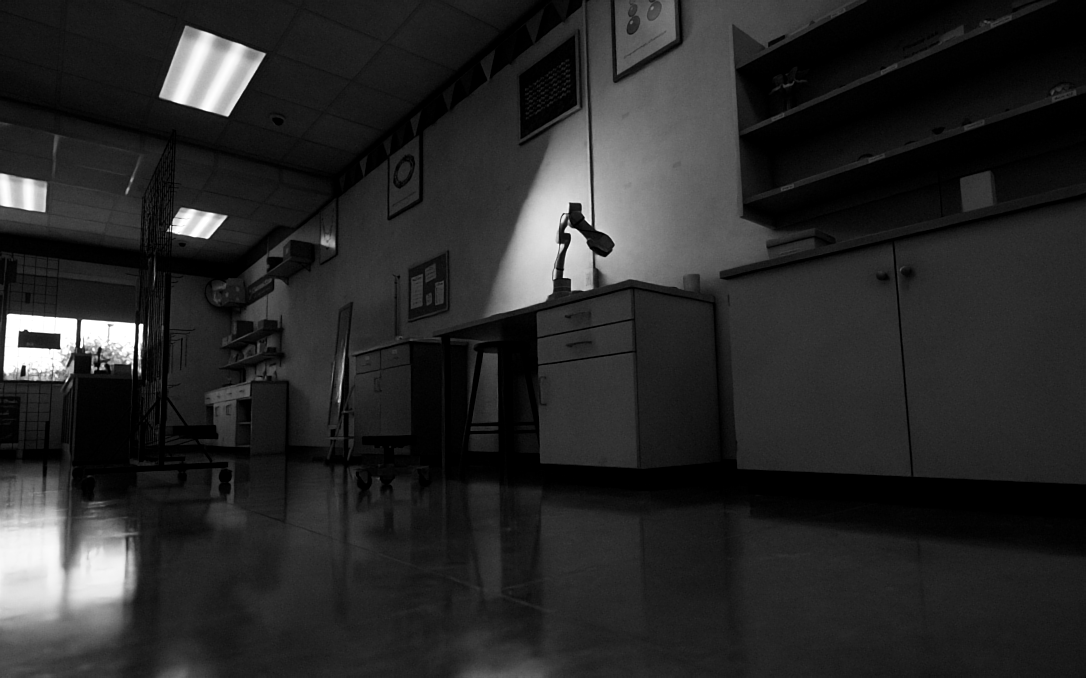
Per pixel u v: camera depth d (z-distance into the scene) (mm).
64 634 824
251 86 4905
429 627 822
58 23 4115
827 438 2051
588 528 1588
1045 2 1745
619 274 3344
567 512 1890
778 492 2248
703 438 2711
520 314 3042
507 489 2630
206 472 4208
